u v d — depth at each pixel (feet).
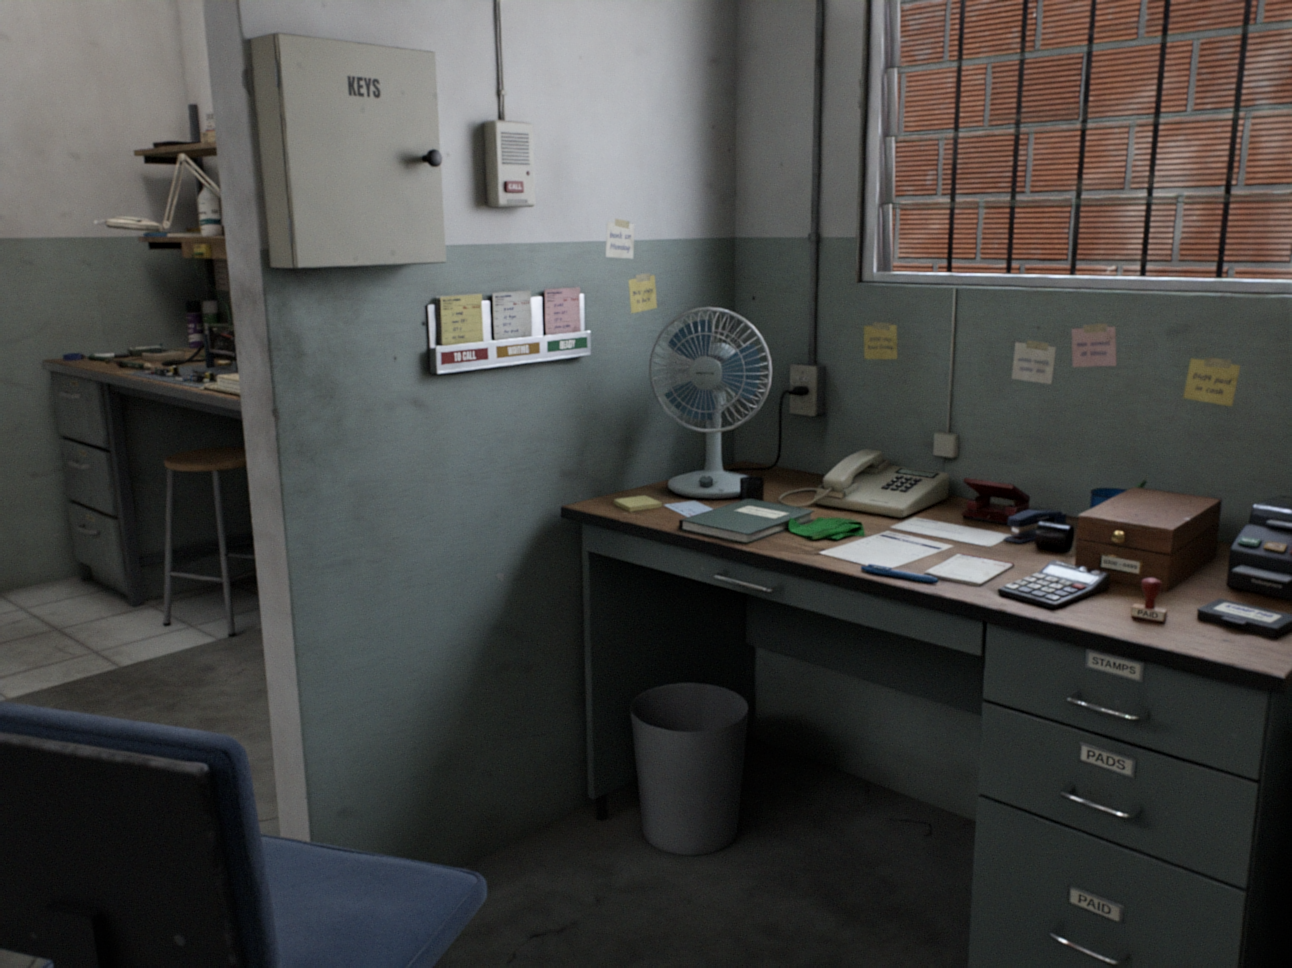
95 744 3.710
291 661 6.808
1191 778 5.333
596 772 8.471
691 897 7.607
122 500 13.243
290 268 6.380
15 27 13.396
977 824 6.173
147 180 14.712
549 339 7.758
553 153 7.639
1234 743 5.172
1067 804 5.788
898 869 7.911
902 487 7.819
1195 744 5.293
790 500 8.063
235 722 10.371
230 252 6.461
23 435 14.085
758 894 7.633
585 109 7.788
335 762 7.083
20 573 14.295
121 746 3.676
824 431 8.865
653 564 7.548
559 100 7.611
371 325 6.811
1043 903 5.981
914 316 8.157
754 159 8.881
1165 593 5.994
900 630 6.297
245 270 6.381
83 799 3.687
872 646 8.715
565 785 8.629
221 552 12.410
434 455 7.287
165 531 13.804
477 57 7.085
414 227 6.596
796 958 6.973
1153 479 7.202
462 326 7.247
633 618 8.520
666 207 8.508
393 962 4.586
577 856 8.111
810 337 8.735
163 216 14.923
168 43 14.661
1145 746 5.459
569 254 7.874
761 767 9.396
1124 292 7.130
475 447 7.520
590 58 7.755
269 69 5.943
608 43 7.853
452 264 7.173
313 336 6.543
